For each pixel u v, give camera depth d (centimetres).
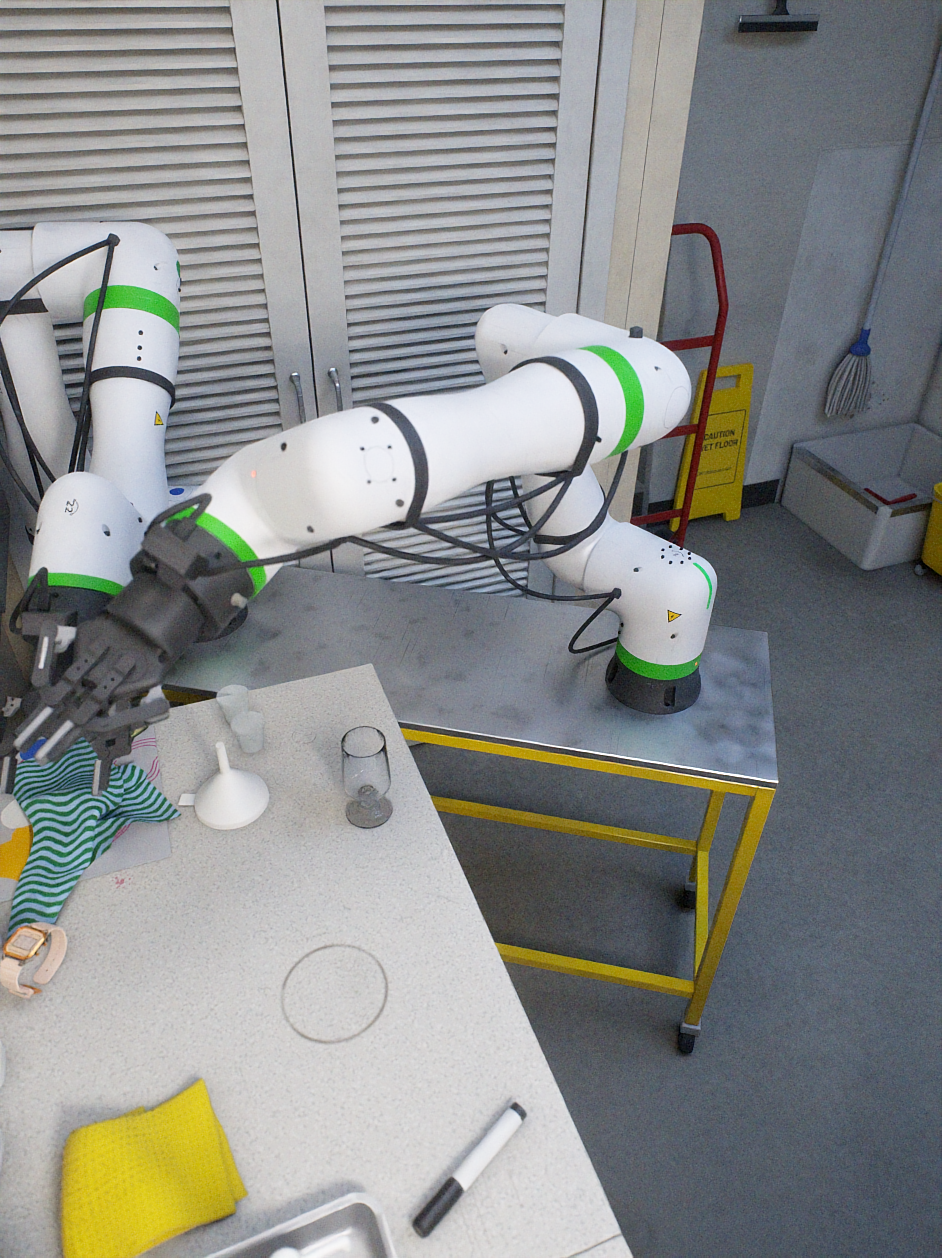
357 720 125.8
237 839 109.3
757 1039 183.6
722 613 296.6
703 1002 170.8
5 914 100.6
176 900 102.4
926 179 292.1
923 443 350.7
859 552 316.9
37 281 112.7
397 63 149.7
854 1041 183.6
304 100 146.2
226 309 162.4
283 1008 92.6
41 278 113.0
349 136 151.9
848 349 322.3
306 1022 91.4
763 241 284.2
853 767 243.4
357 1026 91.2
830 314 310.3
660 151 172.6
